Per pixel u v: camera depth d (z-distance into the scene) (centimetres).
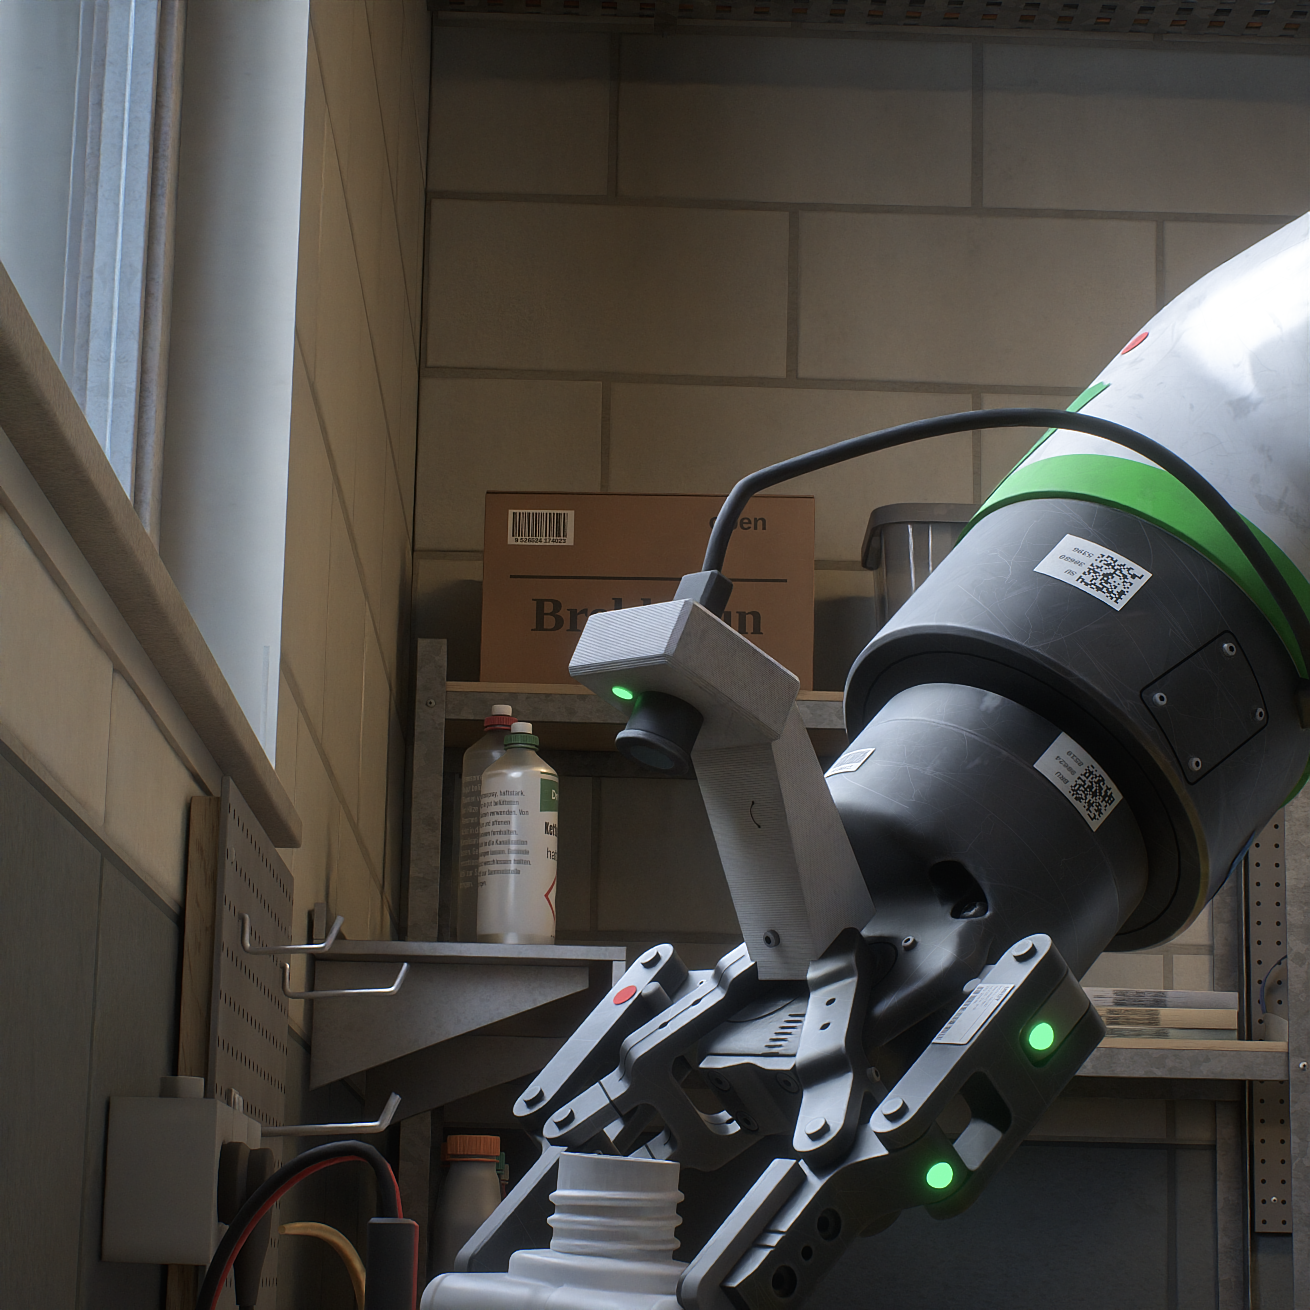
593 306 424.0
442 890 406.7
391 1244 98.7
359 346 302.0
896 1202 63.1
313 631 257.1
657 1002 73.5
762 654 67.2
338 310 273.9
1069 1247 400.9
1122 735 70.2
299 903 250.1
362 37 296.0
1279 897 408.1
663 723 66.9
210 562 223.1
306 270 240.7
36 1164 126.2
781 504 380.8
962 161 429.7
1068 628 70.9
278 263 227.7
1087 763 70.5
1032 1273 400.1
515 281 424.4
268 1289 203.4
